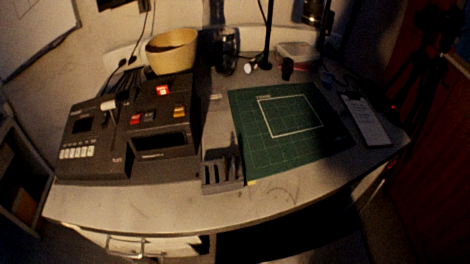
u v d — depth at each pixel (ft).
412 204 2.196
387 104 1.339
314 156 1.036
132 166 0.949
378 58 2.844
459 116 0.977
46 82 1.573
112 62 1.744
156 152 0.945
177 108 0.909
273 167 0.990
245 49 2.122
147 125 0.839
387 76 3.090
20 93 1.324
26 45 1.004
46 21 1.063
